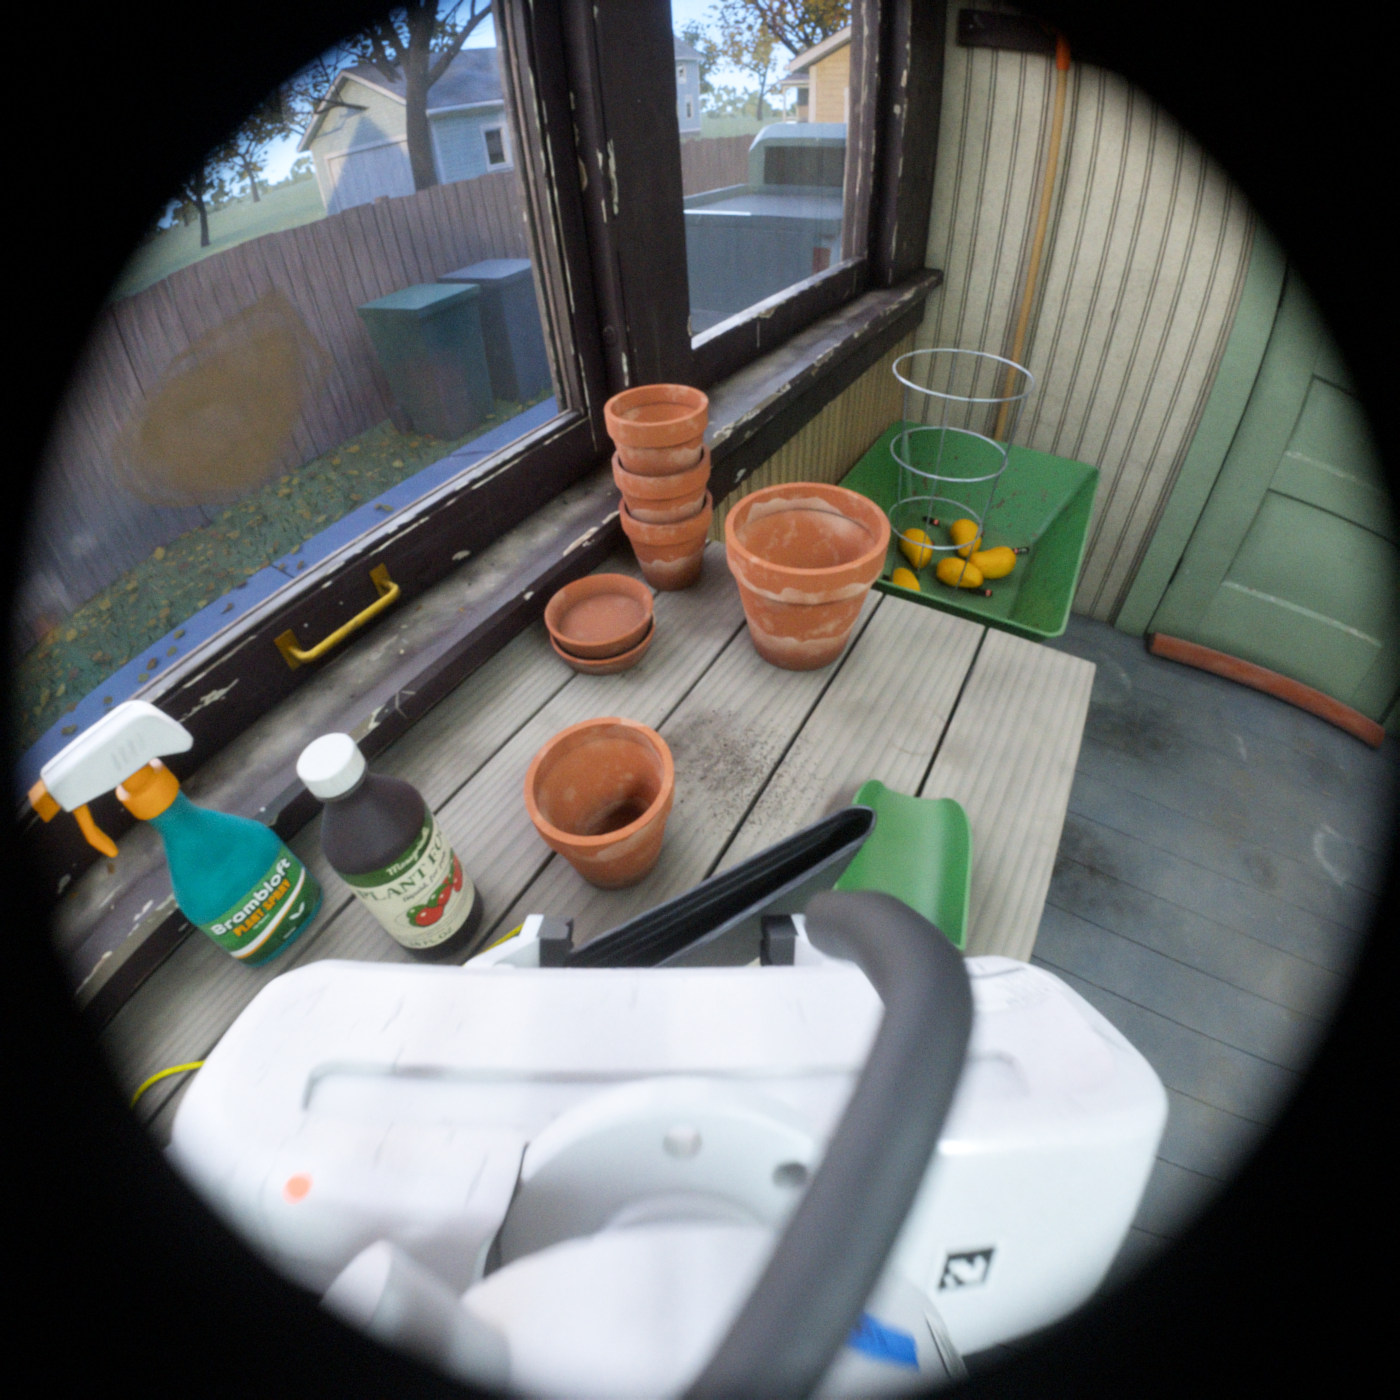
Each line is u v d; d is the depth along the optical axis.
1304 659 1.649
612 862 0.428
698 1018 0.134
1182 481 1.580
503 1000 0.137
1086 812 1.484
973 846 0.490
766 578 0.542
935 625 0.678
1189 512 1.615
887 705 0.600
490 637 0.630
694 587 0.748
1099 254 1.396
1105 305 1.458
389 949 0.452
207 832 0.376
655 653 0.669
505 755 0.580
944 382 1.812
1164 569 1.745
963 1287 0.089
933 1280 0.088
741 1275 0.058
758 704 0.609
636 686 0.635
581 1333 0.052
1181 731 1.638
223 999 0.422
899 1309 0.060
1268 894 1.286
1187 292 1.331
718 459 0.911
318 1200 0.081
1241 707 1.683
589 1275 0.059
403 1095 0.108
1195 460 1.531
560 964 0.185
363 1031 0.121
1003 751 0.554
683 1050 0.124
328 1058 0.112
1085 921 1.293
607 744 0.485
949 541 1.604
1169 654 1.803
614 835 0.404
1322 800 1.438
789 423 1.180
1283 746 1.573
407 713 0.568
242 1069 0.104
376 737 0.545
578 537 0.725
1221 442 1.467
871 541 0.605
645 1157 0.091
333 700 0.555
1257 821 1.420
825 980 0.150
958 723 0.580
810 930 0.059
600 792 0.506
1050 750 0.552
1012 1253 0.090
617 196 0.645
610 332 0.740
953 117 1.380
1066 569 1.225
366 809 0.351
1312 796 1.451
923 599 1.156
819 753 0.564
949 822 0.488
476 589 0.662
